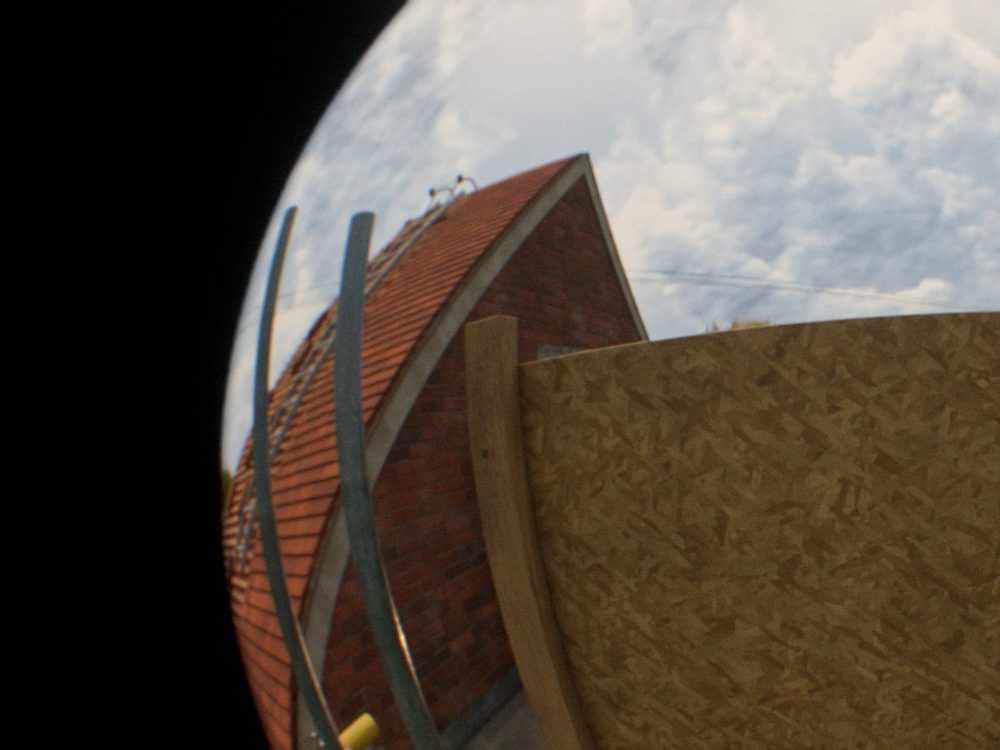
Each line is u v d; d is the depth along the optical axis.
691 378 0.691
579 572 0.707
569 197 3.531
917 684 0.794
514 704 2.555
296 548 1.110
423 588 1.947
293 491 1.279
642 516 0.709
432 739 0.461
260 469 0.286
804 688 0.774
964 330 0.726
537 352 3.283
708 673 0.754
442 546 2.161
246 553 0.957
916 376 0.728
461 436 2.403
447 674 2.012
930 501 0.755
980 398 0.743
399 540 1.800
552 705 0.682
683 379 0.690
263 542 0.291
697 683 0.754
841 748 0.797
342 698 1.148
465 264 2.334
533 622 0.661
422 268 2.425
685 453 0.705
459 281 2.236
